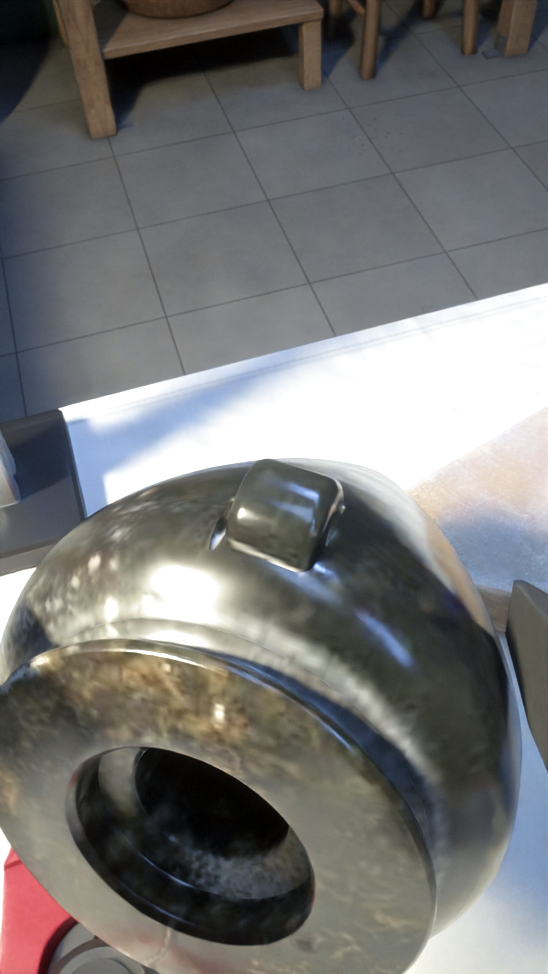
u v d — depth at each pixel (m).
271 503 0.106
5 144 2.038
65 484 0.286
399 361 0.330
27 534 0.274
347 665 0.105
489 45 2.219
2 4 2.260
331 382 0.325
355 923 0.113
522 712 0.243
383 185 1.864
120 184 1.913
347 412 0.315
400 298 1.640
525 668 0.119
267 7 1.977
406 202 1.823
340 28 2.311
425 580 0.115
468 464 0.261
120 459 0.307
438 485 0.258
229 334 1.601
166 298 1.671
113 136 2.035
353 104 2.071
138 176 1.929
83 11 1.792
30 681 0.113
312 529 0.105
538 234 1.738
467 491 0.256
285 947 0.120
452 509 0.253
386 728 0.106
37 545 0.272
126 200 1.875
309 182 1.883
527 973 0.204
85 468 0.305
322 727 0.099
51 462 0.292
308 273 1.697
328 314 1.622
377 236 1.757
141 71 2.219
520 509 0.251
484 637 0.119
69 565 0.119
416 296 1.641
